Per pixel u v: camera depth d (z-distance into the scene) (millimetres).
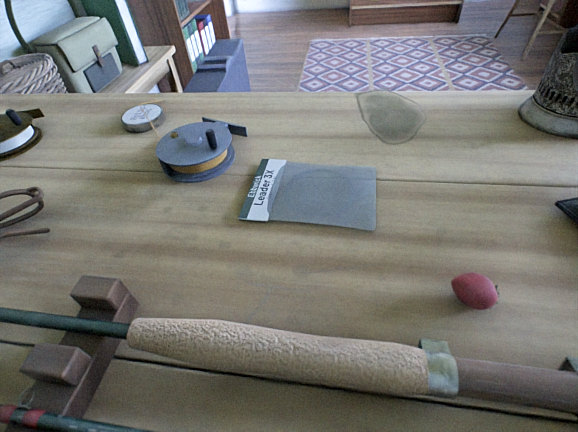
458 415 172
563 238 244
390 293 224
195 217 291
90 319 200
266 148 357
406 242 253
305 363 171
